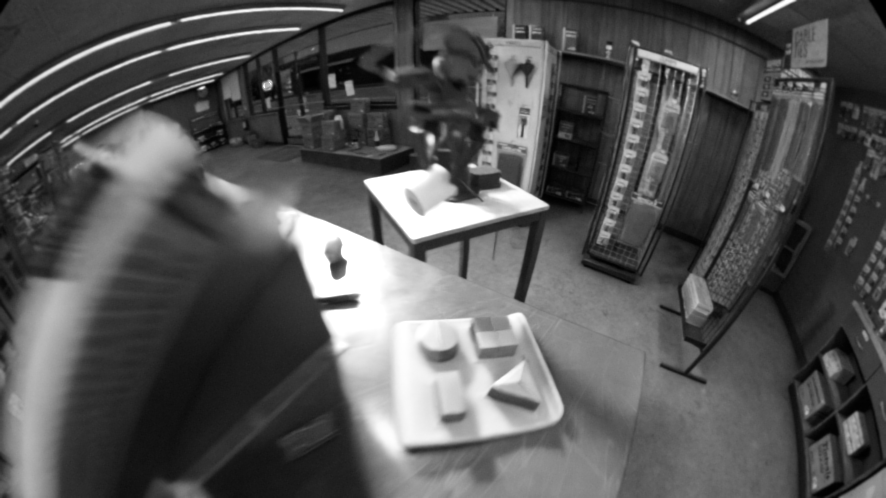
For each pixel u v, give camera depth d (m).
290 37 4.038
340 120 4.313
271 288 0.259
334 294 0.427
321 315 0.338
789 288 1.405
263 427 0.258
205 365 0.180
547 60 1.732
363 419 0.283
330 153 4.106
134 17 0.740
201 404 0.205
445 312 0.418
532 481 0.223
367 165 3.799
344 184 3.524
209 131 7.463
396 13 2.885
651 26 1.563
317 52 4.027
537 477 0.226
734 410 0.953
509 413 0.278
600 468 0.222
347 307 0.424
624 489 0.822
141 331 0.081
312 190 3.412
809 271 1.103
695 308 1.217
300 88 4.837
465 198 0.856
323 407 0.290
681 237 2.550
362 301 0.435
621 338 1.532
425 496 0.216
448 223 0.744
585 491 0.205
